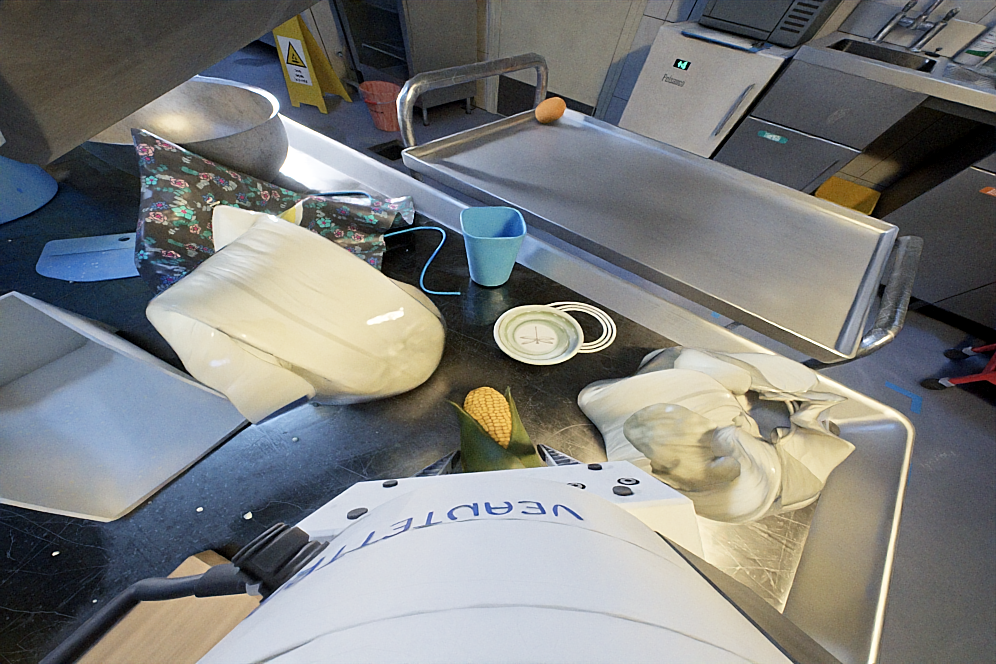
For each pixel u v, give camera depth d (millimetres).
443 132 2246
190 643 175
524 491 55
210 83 410
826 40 1161
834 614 212
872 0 1212
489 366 314
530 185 539
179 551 211
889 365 1416
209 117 442
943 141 1383
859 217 568
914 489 1101
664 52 1297
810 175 1327
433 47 1883
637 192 562
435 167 510
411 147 538
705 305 423
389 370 217
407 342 217
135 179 424
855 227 568
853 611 209
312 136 478
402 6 1633
